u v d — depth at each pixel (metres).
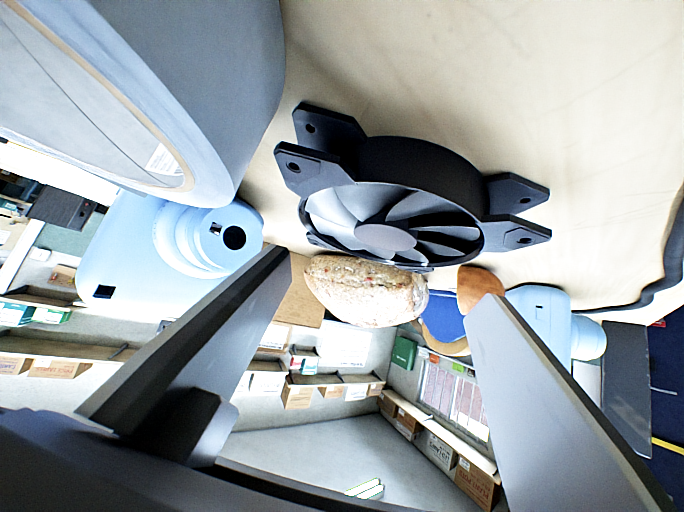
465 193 0.067
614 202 0.067
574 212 0.079
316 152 0.060
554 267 0.139
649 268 0.101
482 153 0.066
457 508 1.522
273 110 0.061
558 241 0.104
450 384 4.265
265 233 0.280
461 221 0.115
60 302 1.177
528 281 0.187
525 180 0.070
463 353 0.328
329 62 0.050
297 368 2.075
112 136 0.063
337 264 0.255
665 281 0.102
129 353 1.363
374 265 0.232
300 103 0.064
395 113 0.061
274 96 0.054
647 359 0.217
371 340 2.933
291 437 1.975
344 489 1.513
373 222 0.103
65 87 0.053
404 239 0.112
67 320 1.176
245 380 1.711
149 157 0.068
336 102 0.062
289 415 2.156
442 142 0.067
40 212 0.889
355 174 0.068
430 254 0.153
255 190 0.145
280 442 1.863
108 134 0.062
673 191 0.054
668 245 0.073
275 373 1.859
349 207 0.096
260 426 1.966
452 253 0.122
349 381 2.432
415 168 0.064
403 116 0.061
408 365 2.704
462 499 1.624
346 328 2.679
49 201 0.910
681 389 0.987
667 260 0.081
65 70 0.053
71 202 0.964
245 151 0.050
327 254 0.287
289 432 2.043
